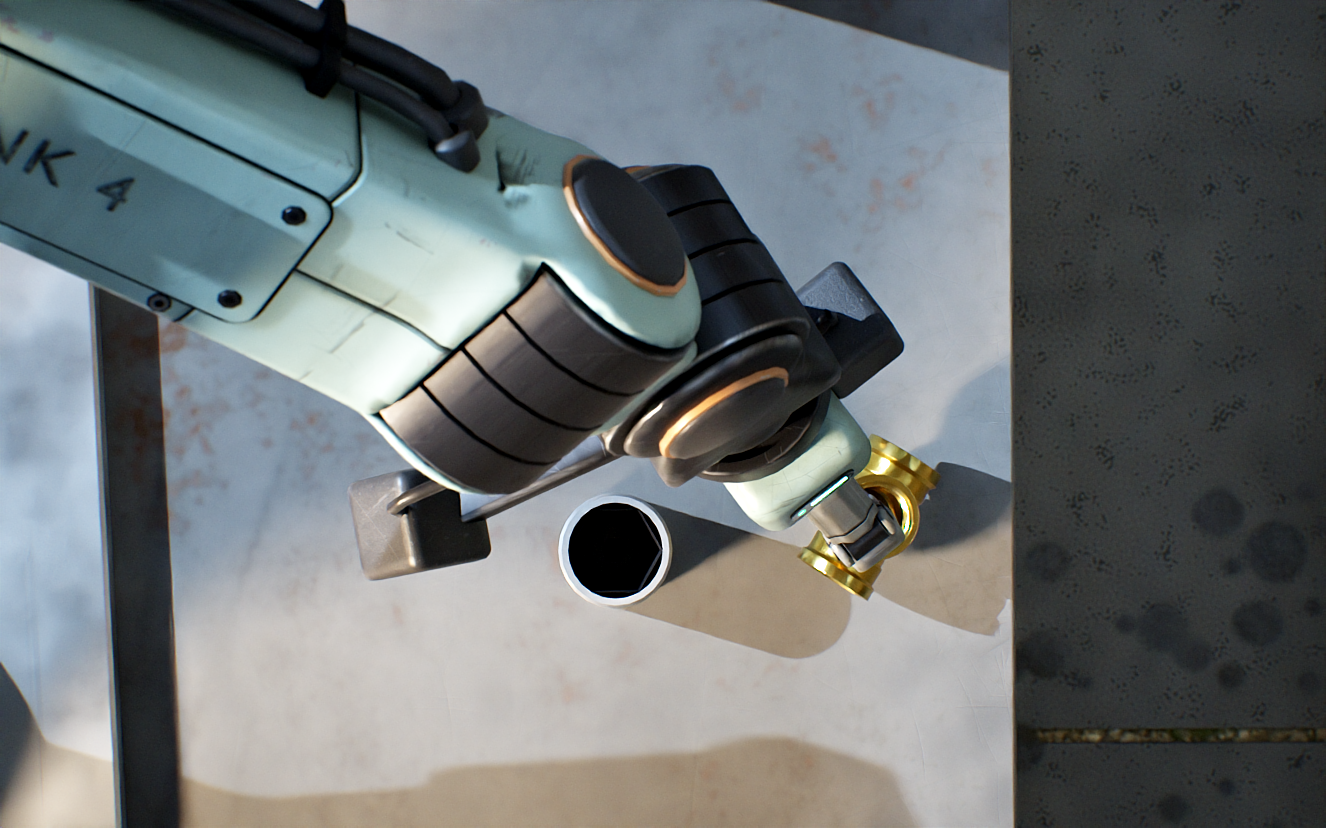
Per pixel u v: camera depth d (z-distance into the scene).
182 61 0.478
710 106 0.925
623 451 0.585
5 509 0.901
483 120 0.513
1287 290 1.772
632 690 0.918
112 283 0.497
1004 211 0.926
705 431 0.571
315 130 0.488
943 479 0.922
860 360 0.674
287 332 0.509
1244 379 1.769
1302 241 1.773
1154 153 1.773
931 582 0.921
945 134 0.926
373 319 0.509
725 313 0.561
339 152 0.488
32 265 0.904
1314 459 1.768
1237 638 1.763
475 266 0.502
